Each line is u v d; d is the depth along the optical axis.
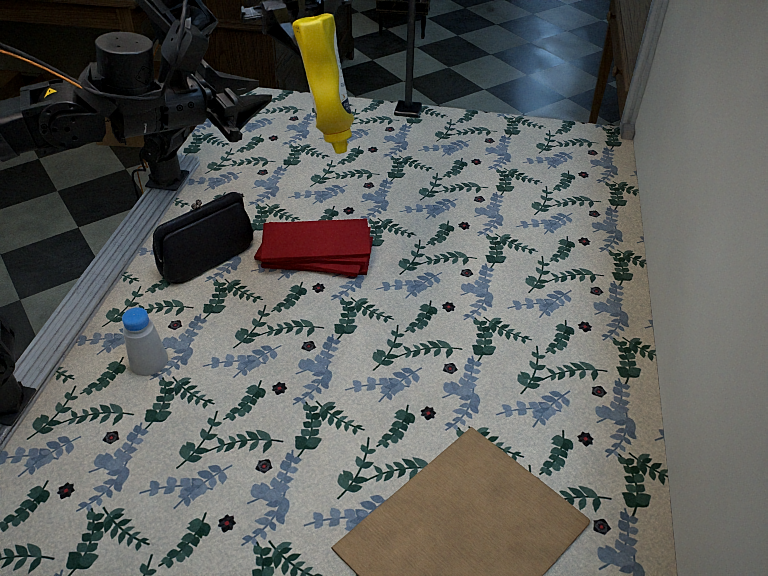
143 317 1.089
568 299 1.286
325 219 1.449
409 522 0.958
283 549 0.934
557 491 1.001
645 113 1.578
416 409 1.103
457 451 1.043
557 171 1.585
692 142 1.148
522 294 1.294
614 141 1.681
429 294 1.291
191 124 0.889
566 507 0.978
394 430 1.074
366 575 0.903
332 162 1.601
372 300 1.278
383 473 1.020
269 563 0.920
